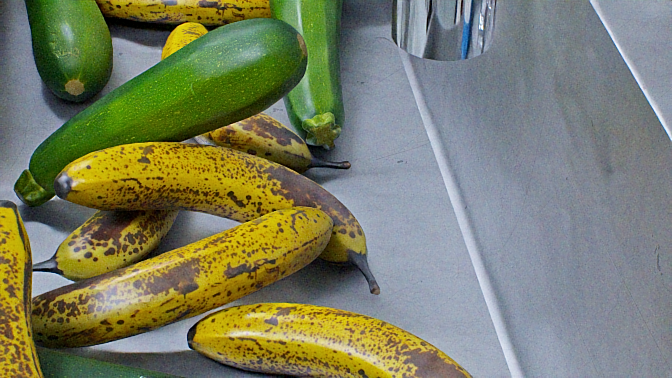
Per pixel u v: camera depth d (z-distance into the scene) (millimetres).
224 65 792
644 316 626
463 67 910
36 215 880
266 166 840
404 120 977
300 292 829
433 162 938
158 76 814
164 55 981
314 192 842
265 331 754
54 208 886
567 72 727
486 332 806
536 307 763
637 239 636
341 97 954
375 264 852
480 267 850
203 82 797
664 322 606
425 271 848
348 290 832
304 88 943
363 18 1088
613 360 658
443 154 942
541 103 764
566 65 729
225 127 909
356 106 989
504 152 824
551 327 740
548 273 746
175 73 807
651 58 656
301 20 977
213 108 803
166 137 826
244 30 794
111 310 745
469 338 802
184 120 814
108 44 975
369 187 914
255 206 833
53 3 987
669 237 603
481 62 872
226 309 768
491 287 834
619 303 654
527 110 786
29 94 989
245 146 903
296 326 753
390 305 822
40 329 754
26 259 692
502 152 827
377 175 925
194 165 820
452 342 799
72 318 748
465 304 825
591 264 688
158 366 776
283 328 753
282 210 800
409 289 834
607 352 666
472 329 808
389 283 838
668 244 604
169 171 811
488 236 849
